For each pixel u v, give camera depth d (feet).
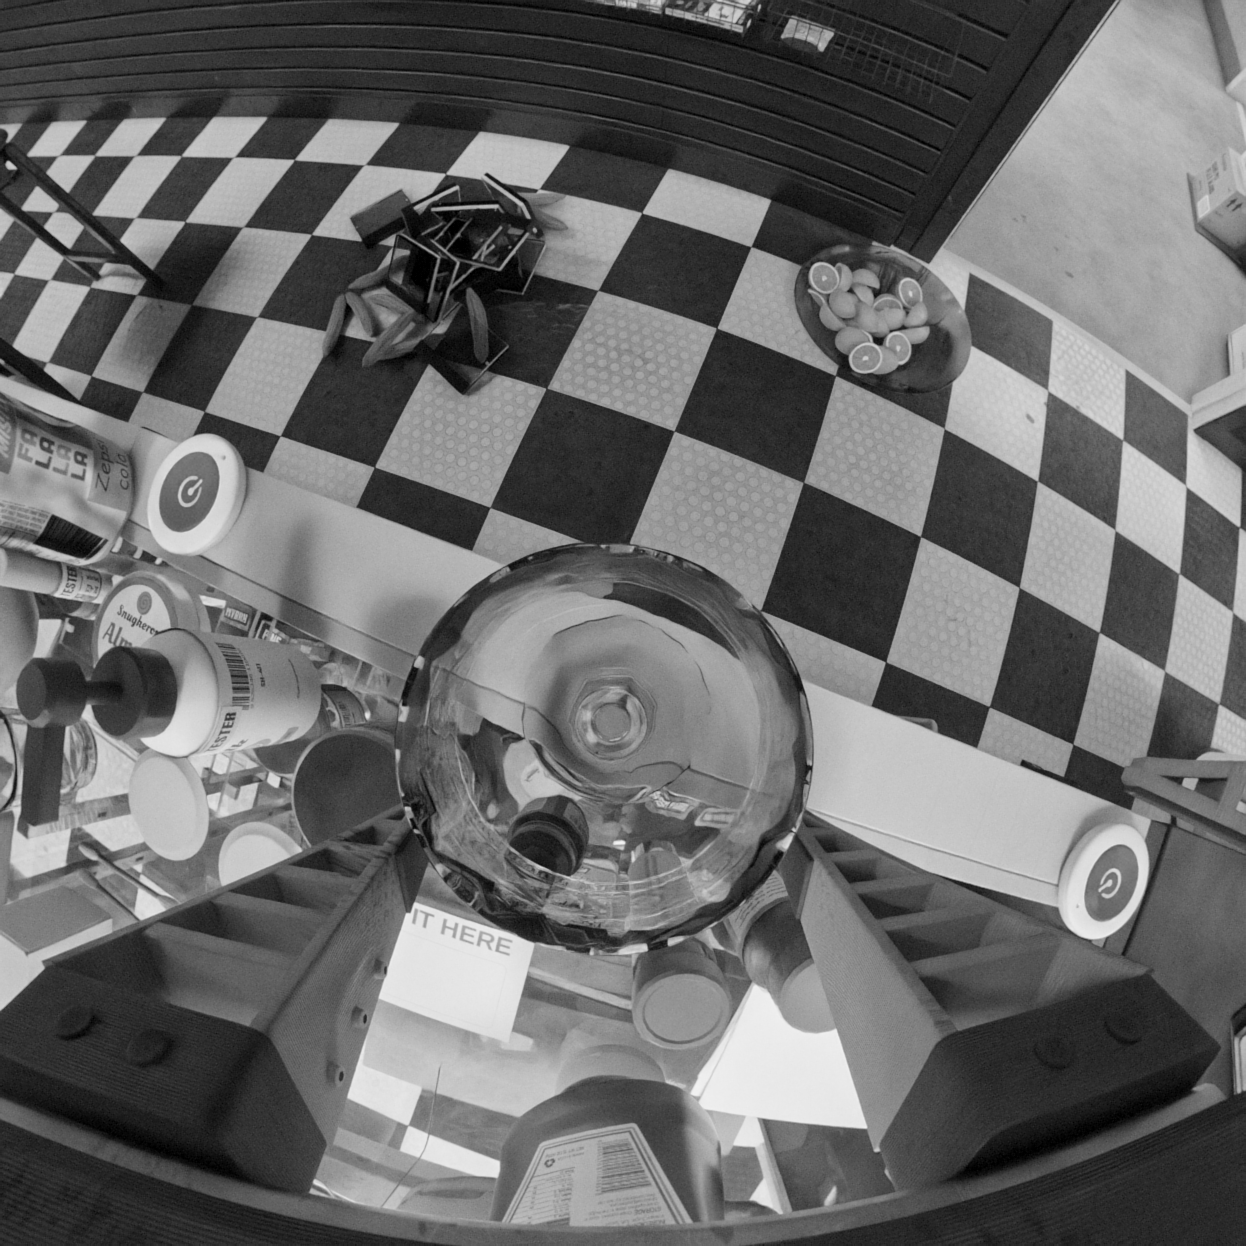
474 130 4.308
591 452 3.987
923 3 2.074
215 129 4.389
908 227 3.927
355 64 3.616
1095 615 3.924
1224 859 0.715
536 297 4.111
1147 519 4.017
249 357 4.064
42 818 0.320
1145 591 3.952
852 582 3.921
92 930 0.642
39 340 4.119
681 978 0.338
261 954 0.176
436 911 0.704
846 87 2.865
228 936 0.209
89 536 0.680
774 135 3.532
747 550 3.933
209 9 2.998
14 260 4.248
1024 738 3.827
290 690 0.645
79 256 3.647
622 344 4.072
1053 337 4.171
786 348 4.087
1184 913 0.706
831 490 3.981
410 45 3.362
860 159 3.438
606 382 4.040
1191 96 4.777
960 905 0.225
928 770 0.728
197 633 0.514
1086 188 4.416
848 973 0.226
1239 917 0.703
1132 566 3.971
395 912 0.272
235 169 4.307
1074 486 4.028
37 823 0.314
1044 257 4.271
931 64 2.433
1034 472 4.030
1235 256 4.393
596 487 3.963
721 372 4.058
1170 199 4.473
